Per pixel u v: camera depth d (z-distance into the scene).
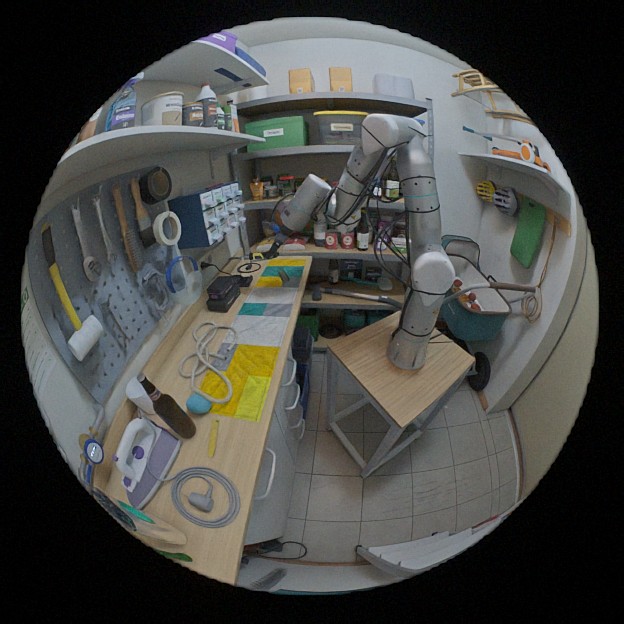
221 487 0.375
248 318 0.880
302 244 1.378
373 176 0.473
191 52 0.213
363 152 0.506
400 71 0.831
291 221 0.755
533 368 0.899
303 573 0.393
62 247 0.262
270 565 0.467
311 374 1.711
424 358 0.763
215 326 0.816
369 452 1.172
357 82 0.968
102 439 0.352
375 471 1.064
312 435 1.300
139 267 0.519
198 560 0.173
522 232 0.858
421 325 0.651
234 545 0.250
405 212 0.565
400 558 0.334
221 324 0.829
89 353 0.380
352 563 0.552
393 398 0.662
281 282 1.099
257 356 0.716
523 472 0.655
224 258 1.172
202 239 0.746
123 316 0.504
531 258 0.792
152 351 0.649
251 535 0.372
